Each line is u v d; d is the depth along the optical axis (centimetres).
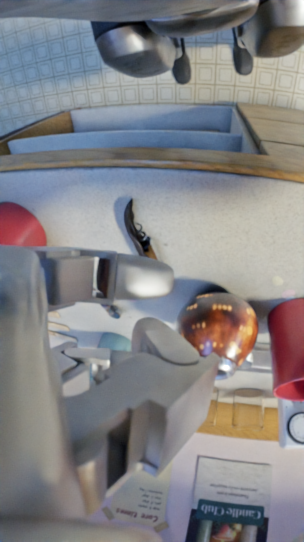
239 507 41.0
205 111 77.1
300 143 35.2
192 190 19.2
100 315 37.4
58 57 77.8
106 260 11.9
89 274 10.5
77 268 9.8
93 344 46.9
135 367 6.6
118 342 39.6
